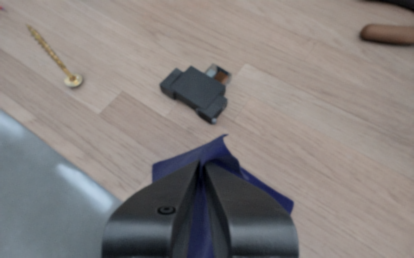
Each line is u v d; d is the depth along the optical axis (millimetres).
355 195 237
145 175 248
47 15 351
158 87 296
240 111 279
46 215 1079
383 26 304
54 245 1027
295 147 259
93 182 1137
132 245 67
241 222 70
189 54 318
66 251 1017
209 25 340
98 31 337
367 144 259
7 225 1065
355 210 231
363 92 288
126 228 68
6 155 1204
